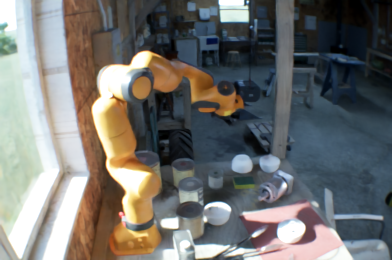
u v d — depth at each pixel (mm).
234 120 1344
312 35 8808
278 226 1120
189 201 1211
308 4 8339
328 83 5636
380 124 4465
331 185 3037
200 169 1660
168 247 1125
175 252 1023
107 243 1137
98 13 1543
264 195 1320
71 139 1140
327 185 3046
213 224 1219
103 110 840
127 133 904
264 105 5381
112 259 1055
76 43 1135
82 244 996
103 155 1566
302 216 1244
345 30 8778
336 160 3511
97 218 1278
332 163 3453
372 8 7089
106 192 1475
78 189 1086
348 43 8887
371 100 5622
